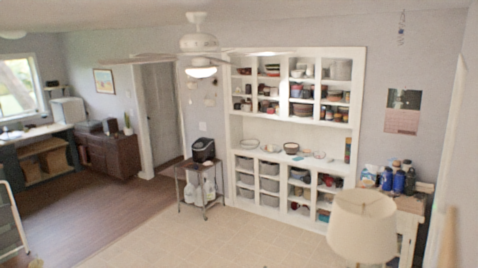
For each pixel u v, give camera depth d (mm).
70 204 4544
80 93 5675
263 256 3352
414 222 2606
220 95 3944
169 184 5059
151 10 1740
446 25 2510
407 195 2784
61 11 1617
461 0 1779
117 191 4884
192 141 4440
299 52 3214
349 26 2904
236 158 4208
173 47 4154
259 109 3741
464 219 662
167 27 4116
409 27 2650
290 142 3895
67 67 5676
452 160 1374
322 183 3679
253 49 3492
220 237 3691
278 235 3692
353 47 2918
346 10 2306
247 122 4198
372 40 2831
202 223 3978
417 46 2656
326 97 3256
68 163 5656
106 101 5306
